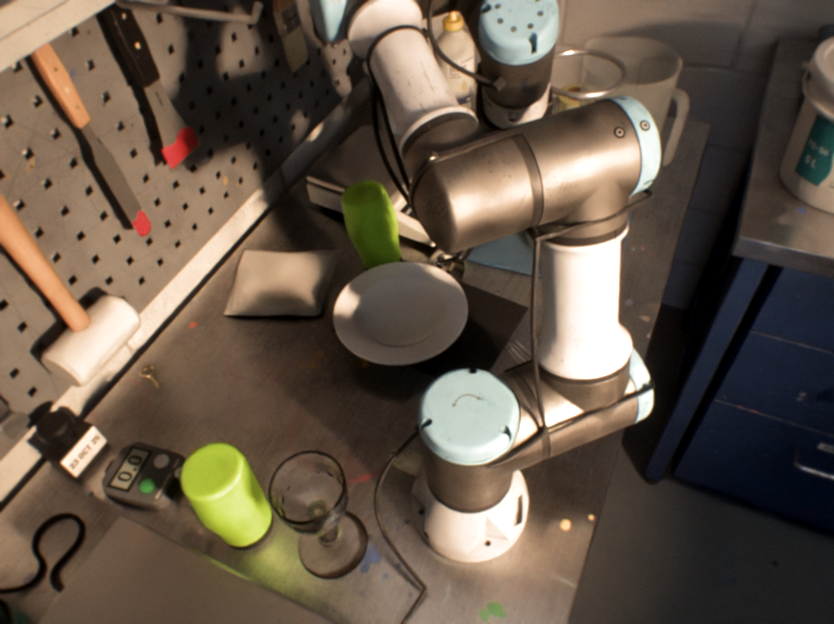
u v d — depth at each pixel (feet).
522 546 2.218
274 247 3.309
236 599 1.917
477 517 2.045
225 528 2.057
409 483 2.399
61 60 2.142
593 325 1.735
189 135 2.572
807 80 3.086
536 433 1.842
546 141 1.425
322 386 2.716
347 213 2.831
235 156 3.103
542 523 2.266
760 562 4.943
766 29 4.434
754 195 3.330
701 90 4.927
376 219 2.837
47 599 2.205
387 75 1.571
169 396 2.734
